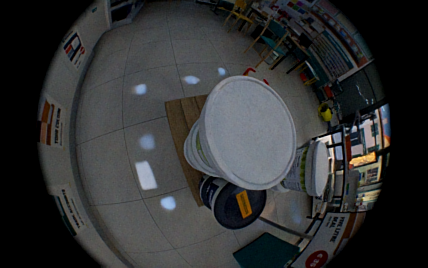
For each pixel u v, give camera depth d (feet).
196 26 4.605
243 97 0.645
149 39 3.332
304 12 4.724
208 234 2.271
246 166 0.535
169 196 2.332
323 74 7.449
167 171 2.503
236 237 2.449
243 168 0.530
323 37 5.092
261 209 1.179
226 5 8.167
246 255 1.853
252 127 0.607
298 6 4.654
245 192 1.170
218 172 0.573
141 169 2.283
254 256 1.686
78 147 1.541
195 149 1.130
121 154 2.172
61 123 0.868
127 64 2.752
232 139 0.545
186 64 3.520
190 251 1.882
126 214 1.716
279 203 3.304
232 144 0.538
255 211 1.138
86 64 1.783
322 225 0.520
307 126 5.383
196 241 2.085
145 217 1.908
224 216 1.015
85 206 0.989
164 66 3.216
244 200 1.138
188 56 3.663
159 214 2.080
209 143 0.496
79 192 1.029
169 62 3.322
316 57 7.847
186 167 2.252
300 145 4.569
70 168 1.008
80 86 1.739
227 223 0.996
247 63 4.731
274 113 0.711
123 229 1.465
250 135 0.588
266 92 0.753
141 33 3.289
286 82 5.749
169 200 2.299
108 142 2.085
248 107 0.636
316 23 4.544
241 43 5.335
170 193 2.365
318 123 6.513
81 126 1.720
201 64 3.734
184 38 3.942
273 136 0.649
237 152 0.536
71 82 1.137
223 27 5.515
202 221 2.371
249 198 1.164
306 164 0.932
